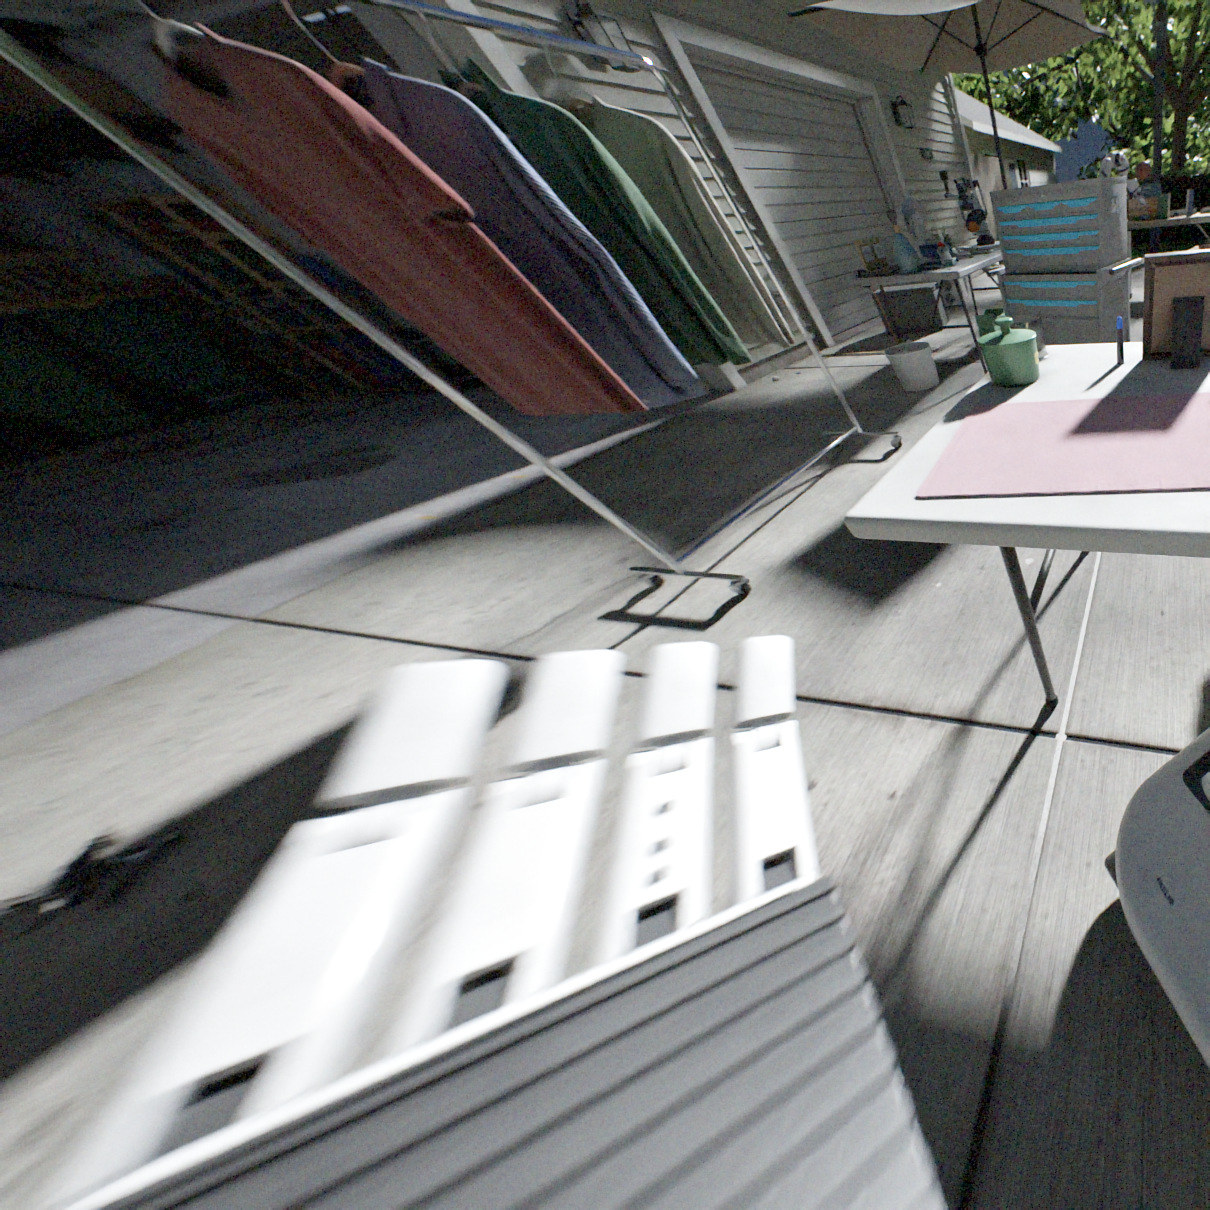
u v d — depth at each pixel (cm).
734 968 6.9
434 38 194.9
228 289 345.2
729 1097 5.6
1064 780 88.4
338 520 210.1
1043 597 129.3
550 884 7.9
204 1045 5.5
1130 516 45.9
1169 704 99.3
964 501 51.1
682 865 8.9
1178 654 109.6
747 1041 6.0
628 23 250.1
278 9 238.2
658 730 10.7
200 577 179.5
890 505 51.8
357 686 124.8
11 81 248.3
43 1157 60.8
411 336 373.5
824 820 86.3
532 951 7.2
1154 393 72.5
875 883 77.5
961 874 77.4
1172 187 826.3
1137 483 50.3
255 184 79.6
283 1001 6.0
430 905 80.6
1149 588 128.5
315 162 73.8
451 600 152.8
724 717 106.6
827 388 308.9
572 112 111.2
